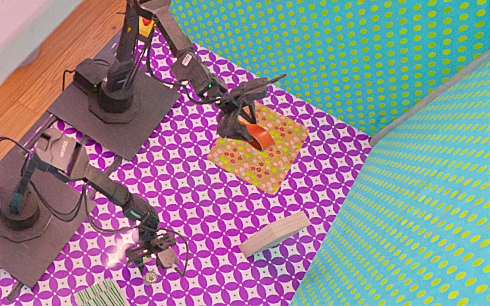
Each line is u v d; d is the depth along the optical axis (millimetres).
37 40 155
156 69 1502
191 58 930
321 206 1316
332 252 1159
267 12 1301
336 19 1197
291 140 1400
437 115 1106
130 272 1228
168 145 1388
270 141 970
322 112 1447
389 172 1152
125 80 1210
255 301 1203
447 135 989
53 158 842
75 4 163
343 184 1346
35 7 145
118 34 1563
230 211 1305
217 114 1436
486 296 594
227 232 1279
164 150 1381
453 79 1121
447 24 1051
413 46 1133
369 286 882
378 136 1377
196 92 940
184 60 943
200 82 925
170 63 1513
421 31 1096
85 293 1198
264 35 1364
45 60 2422
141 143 1358
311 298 1096
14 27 141
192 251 1255
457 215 767
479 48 1049
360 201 1206
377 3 1107
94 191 1299
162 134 1403
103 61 1477
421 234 831
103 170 1350
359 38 1199
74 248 1252
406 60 1170
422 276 748
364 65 1248
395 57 1181
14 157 1331
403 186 1027
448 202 817
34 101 2316
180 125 1417
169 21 968
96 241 1261
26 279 1188
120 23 2535
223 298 1205
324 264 1156
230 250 1258
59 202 1277
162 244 1082
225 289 1214
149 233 1000
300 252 1259
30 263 1205
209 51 1537
